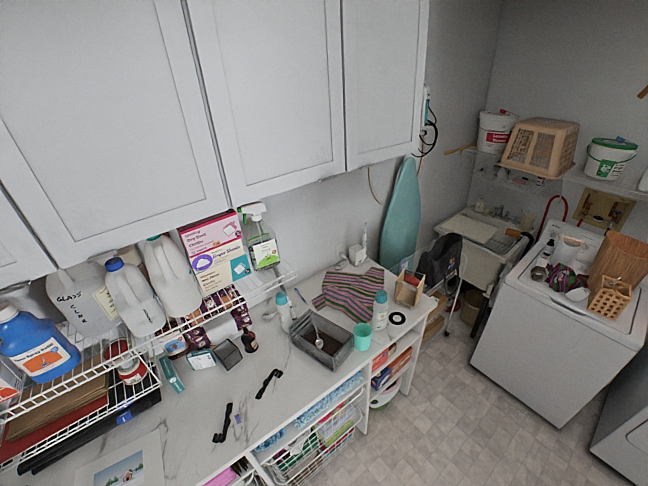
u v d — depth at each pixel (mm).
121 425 862
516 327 1567
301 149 808
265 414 907
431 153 1792
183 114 569
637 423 1166
